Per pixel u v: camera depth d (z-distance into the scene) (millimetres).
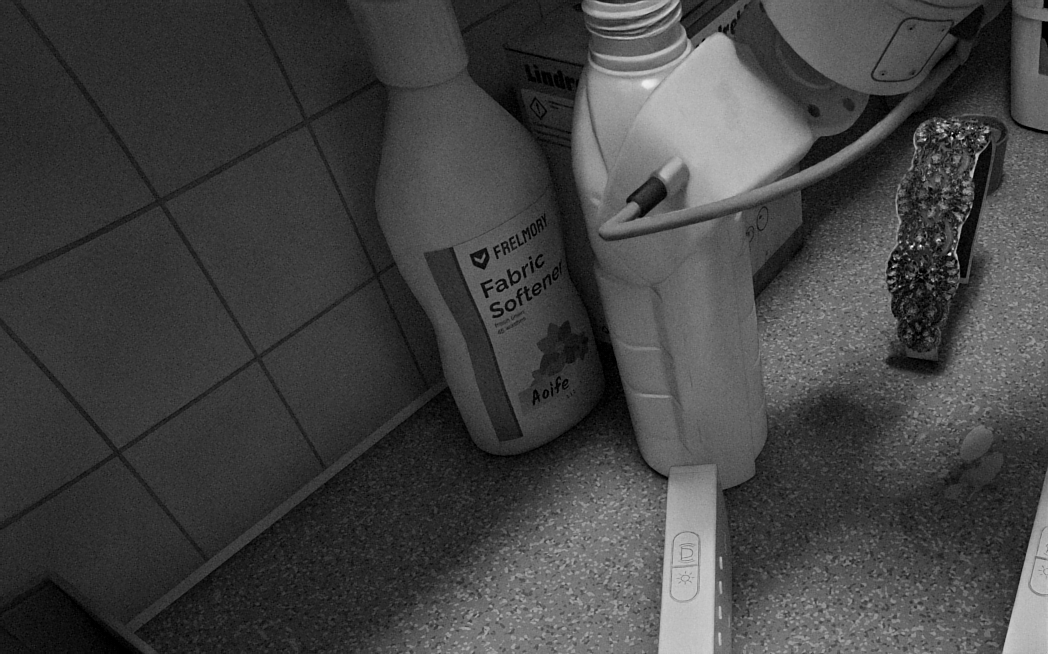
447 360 646
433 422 734
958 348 747
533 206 599
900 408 713
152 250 550
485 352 637
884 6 350
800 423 710
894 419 706
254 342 618
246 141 566
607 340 758
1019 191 865
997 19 1057
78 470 566
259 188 582
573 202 668
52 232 512
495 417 673
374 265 665
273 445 659
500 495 685
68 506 569
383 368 706
